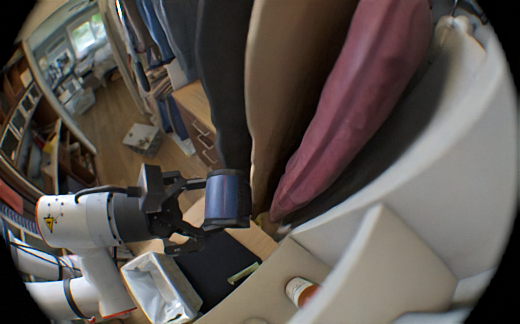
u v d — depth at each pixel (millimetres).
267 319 176
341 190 257
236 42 174
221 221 217
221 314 177
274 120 224
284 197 261
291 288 182
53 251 256
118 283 143
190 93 916
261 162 299
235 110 269
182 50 310
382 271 51
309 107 317
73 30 1814
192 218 558
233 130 311
